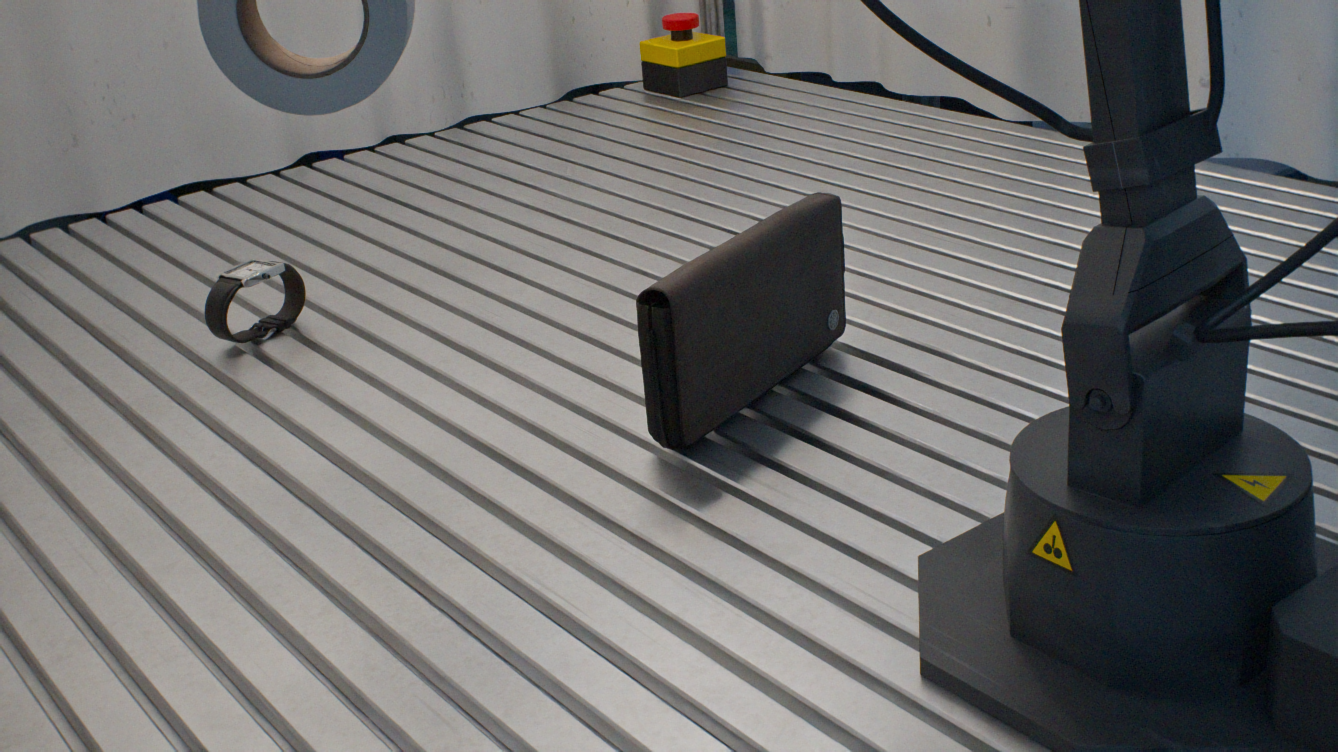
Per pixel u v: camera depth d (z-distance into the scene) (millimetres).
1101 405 607
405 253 1261
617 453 890
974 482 824
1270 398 888
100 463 962
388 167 1504
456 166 1488
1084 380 610
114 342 1127
